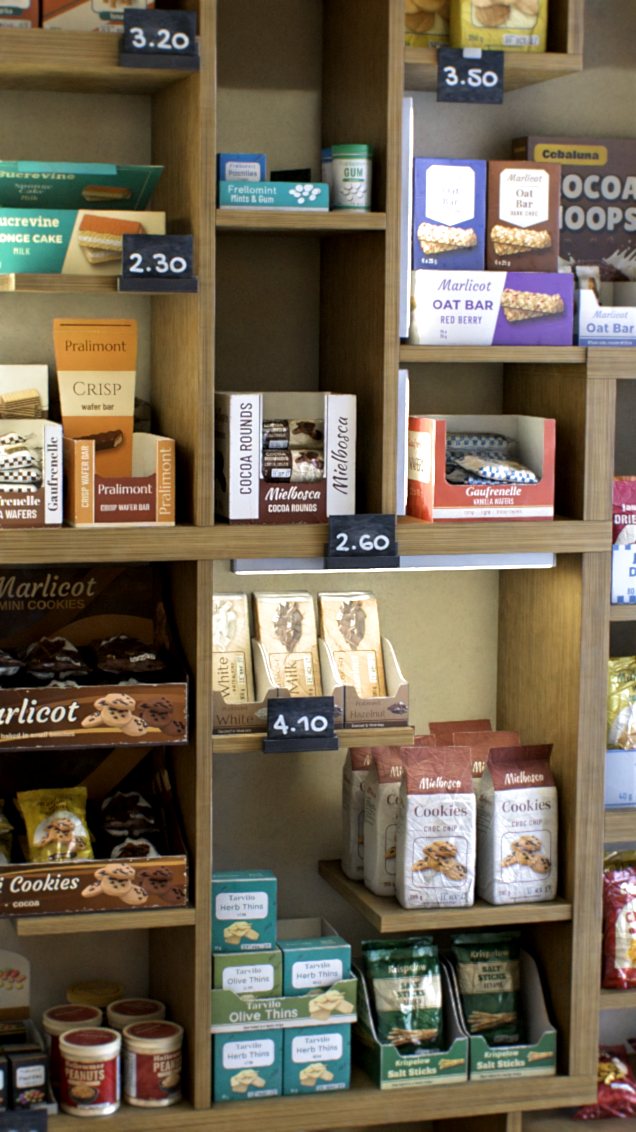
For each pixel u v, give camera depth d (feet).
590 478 8.818
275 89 9.278
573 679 8.965
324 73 9.280
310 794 9.682
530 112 9.604
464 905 8.951
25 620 9.046
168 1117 8.630
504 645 9.750
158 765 9.126
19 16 8.289
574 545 8.832
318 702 8.592
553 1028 9.140
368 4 8.639
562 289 8.771
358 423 8.890
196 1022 8.631
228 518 8.524
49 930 8.423
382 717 8.761
